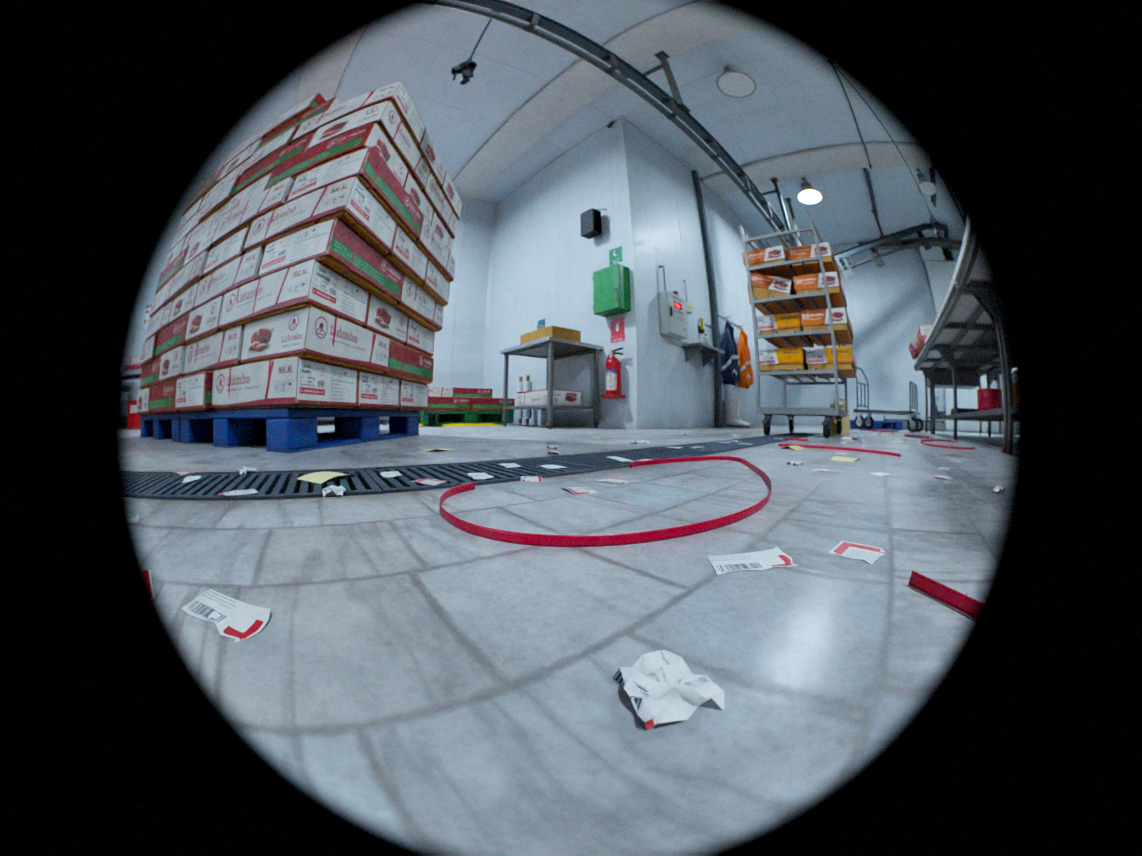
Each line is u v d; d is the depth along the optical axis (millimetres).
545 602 214
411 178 1255
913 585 141
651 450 1290
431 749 80
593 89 2666
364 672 117
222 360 849
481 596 217
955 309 936
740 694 110
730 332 4501
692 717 102
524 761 82
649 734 95
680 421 3869
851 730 59
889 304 4629
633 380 3379
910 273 4037
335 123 803
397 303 1450
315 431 1044
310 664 108
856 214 3983
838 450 1159
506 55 2068
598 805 60
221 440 883
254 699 63
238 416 879
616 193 3418
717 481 642
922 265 3719
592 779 73
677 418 3827
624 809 57
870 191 3041
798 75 1572
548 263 4395
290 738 55
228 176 805
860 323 5263
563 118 3245
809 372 2107
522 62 2215
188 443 882
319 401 995
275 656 101
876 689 74
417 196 1370
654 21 1408
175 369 819
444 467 800
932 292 3600
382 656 134
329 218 830
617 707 114
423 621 176
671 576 250
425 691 115
